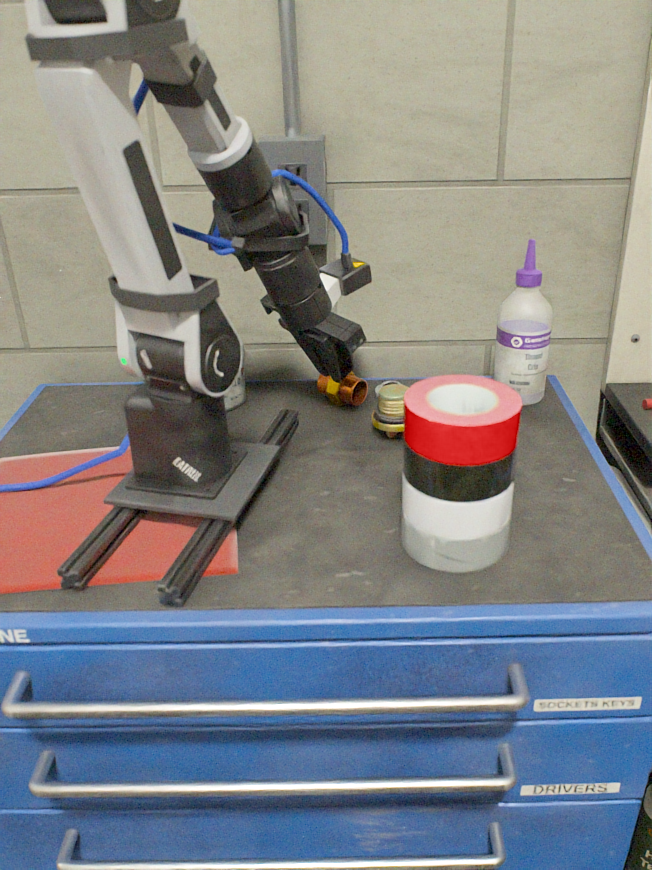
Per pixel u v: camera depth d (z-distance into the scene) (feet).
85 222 3.015
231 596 1.995
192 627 1.924
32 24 1.704
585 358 3.303
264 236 2.353
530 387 2.913
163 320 2.041
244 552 2.162
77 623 1.928
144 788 2.031
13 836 2.329
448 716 2.082
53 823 2.298
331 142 2.879
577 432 2.758
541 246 3.070
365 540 2.203
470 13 2.675
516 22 2.689
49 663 1.981
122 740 2.122
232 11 2.669
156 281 1.949
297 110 2.757
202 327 2.034
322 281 2.703
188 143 2.109
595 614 1.923
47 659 1.974
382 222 3.022
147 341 2.138
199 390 2.118
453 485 1.936
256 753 2.149
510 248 3.073
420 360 3.303
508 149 2.893
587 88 2.792
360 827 2.312
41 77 1.664
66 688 2.024
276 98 2.805
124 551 2.170
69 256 3.079
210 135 2.039
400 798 2.248
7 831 2.317
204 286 1.996
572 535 2.205
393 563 2.106
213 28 2.694
